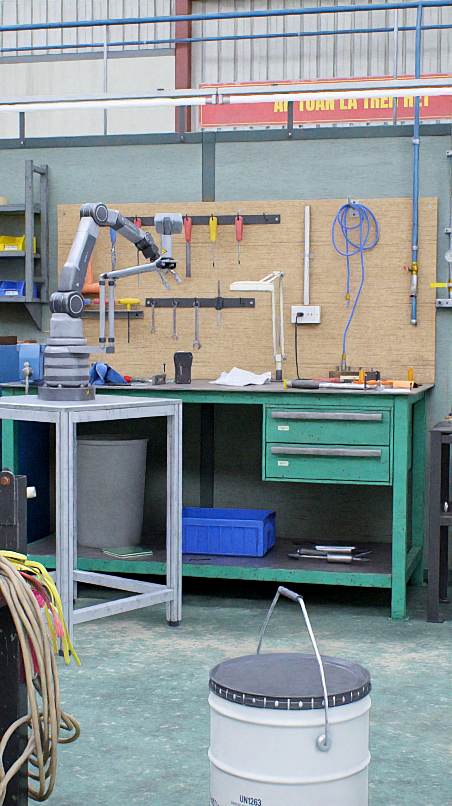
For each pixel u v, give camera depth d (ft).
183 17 18.289
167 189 18.455
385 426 15.529
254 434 18.344
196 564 16.261
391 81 16.503
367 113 30.269
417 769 10.402
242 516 17.647
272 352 18.117
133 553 16.720
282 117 30.794
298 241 17.926
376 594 17.130
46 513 19.086
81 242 14.987
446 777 10.222
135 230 15.671
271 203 17.991
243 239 18.125
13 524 8.539
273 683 8.266
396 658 13.854
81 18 31.952
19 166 19.016
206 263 18.285
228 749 8.101
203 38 30.687
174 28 31.358
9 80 32.185
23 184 19.017
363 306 17.748
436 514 15.452
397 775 10.261
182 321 18.428
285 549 17.308
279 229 17.984
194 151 18.318
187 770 10.348
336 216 17.518
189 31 31.057
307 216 17.805
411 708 12.053
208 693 12.504
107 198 18.695
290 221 17.937
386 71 30.167
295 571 15.930
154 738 11.141
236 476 18.451
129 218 18.525
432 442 15.412
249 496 18.419
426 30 29.819
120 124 31.510
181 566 15.254
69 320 14.754
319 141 17.851
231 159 18.187
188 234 18.145
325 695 7.886
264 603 16.540
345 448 15.646
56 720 8.391
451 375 17.581
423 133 17.473
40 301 18.939
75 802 9.645
